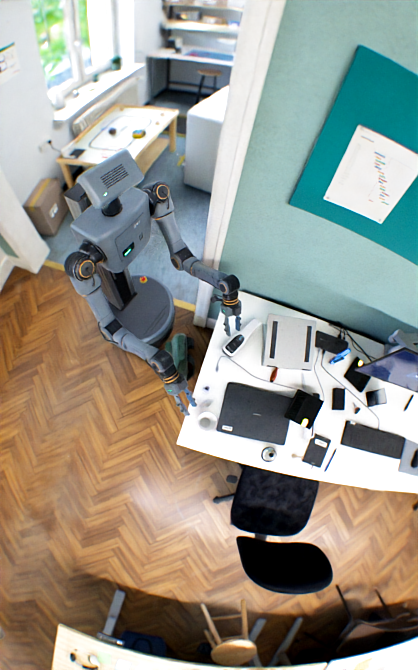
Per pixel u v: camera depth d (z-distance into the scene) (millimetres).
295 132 616
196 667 762
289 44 374
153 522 1671
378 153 548
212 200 955
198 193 2565
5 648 905
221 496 1715
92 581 1442
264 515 1327
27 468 1663
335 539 1722
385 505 1831
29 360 1913
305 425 1199
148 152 2538
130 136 2085
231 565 1612
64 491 1656
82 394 1893
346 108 472
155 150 2557
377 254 931
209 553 1633
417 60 273
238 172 792
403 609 1343
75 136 2144
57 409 1835
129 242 1052
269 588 781
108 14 1416
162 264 2273
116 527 1626
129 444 1828
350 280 1136
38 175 1951
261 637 1375
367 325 1416
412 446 1278
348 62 367
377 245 891
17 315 2006
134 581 1492
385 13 199
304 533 1730
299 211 894
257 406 1258
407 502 1845
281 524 1318
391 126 460
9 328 1965
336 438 1264
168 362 1025
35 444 1730
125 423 1870
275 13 292
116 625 1314
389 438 1262
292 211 905
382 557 1668
